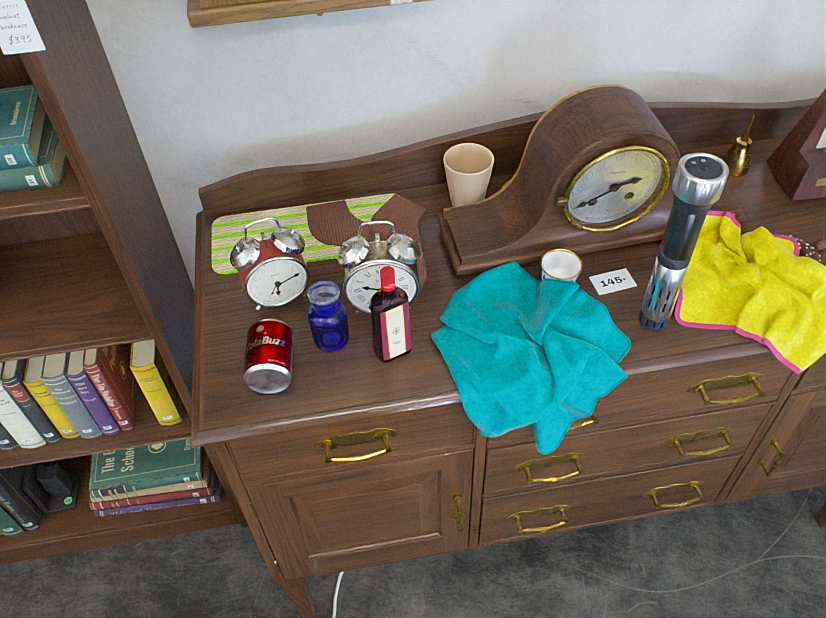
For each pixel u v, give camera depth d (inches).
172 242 59.68
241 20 43.29
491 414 43.56
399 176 53.32
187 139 54.31
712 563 71.86
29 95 44.17
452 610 69.75
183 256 62.64
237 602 70.81
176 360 55.04
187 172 56.44
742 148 52.79
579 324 43.88
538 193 46.14
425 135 57.61
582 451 51.80
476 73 54.29
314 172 51.79
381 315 40.89
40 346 51.48
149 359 56.90
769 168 54.57
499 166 54.20
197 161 55.86
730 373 47.34
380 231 50.89
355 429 44.80
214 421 42.09
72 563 73.73
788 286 45.05
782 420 53.43
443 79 54.19
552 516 59.10
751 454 56.84
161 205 57.76
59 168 43.90
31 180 42.57
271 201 53.05
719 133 55.41
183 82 50.93
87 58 44.16
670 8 53.01
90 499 70.65
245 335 46.00
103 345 52.08
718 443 54.44
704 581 70.78
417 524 56.16
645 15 53.09
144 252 50.54
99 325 52.54
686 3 52.93
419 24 50.69
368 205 53.04
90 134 42.53
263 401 42.86
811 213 51.42
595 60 55.17
